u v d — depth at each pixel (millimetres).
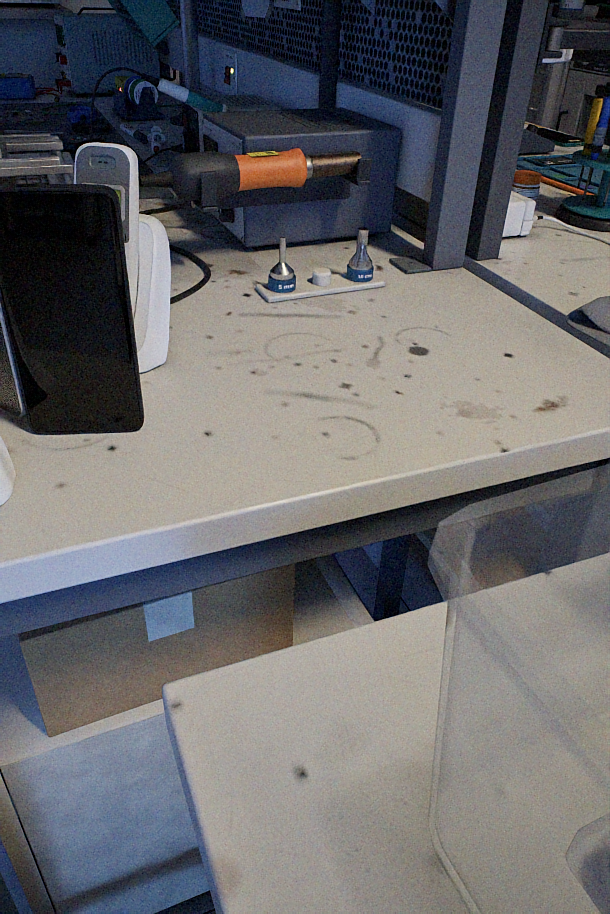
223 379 553
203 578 464
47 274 416
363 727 280
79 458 459
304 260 785
